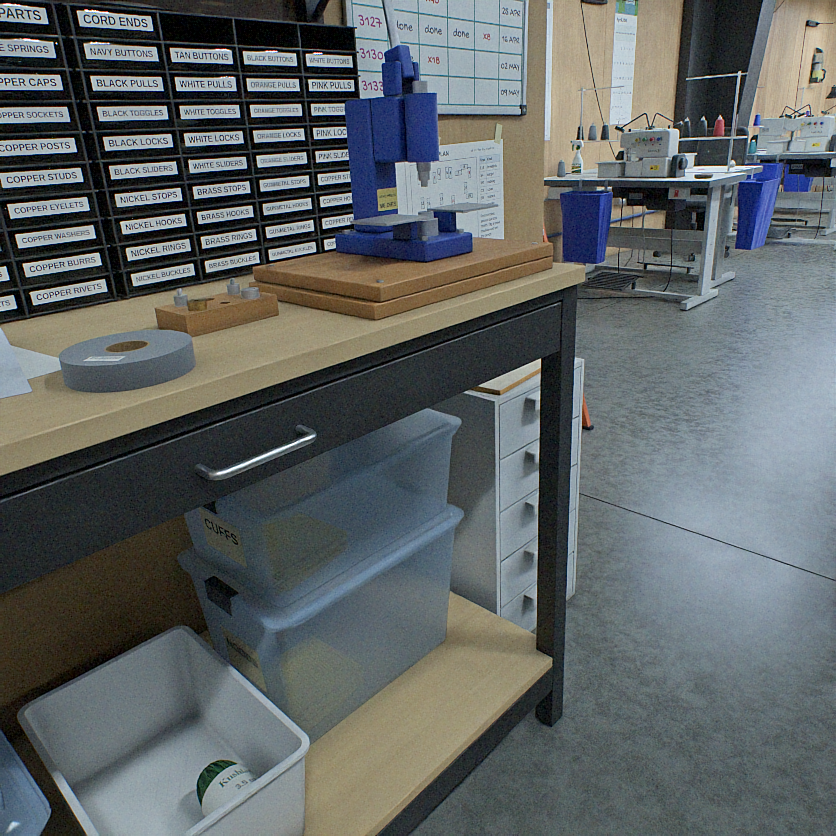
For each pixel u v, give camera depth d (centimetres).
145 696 118.1
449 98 162.9
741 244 464.2
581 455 252.1
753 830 117.8
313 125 124.3
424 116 92.3
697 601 173.3
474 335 93.8
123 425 60.1
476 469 143.5
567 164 541.0
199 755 115.9
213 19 103.2
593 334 394.2
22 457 54.8
